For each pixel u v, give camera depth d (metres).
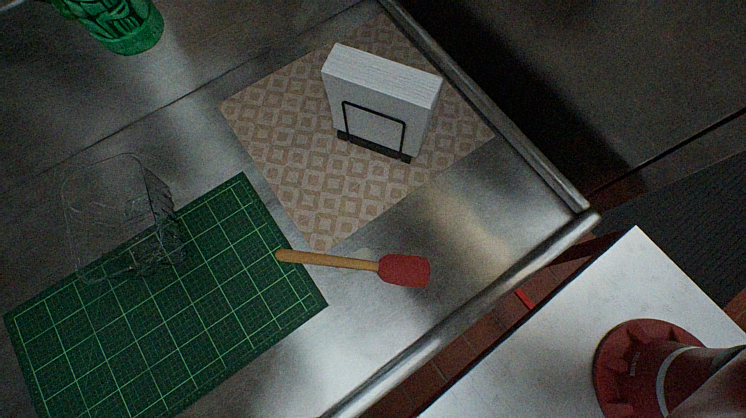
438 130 0.664
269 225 0.603
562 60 0.548
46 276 0.577
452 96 0.689
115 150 0.651
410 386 1.307
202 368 0.532
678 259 1.457
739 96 0.384
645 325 0.555
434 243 0.597
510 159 0.647
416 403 1.289
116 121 0.643
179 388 0.523
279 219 0.609
